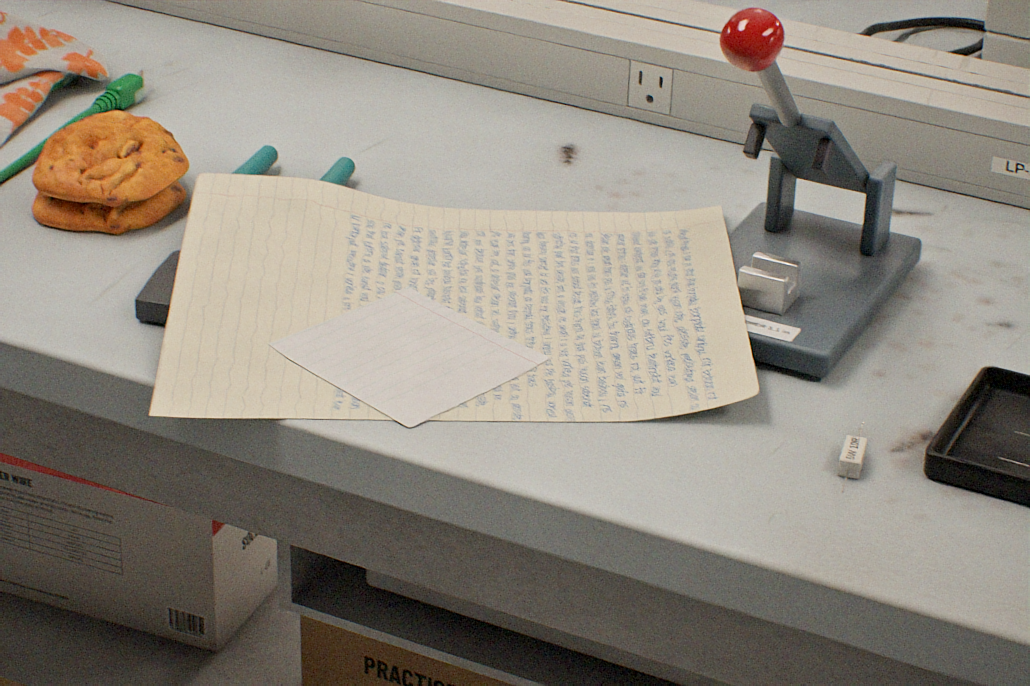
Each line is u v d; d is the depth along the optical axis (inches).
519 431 43.77
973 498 42.23
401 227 50.39
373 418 43.99
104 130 51.08
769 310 46.42
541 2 56.63
